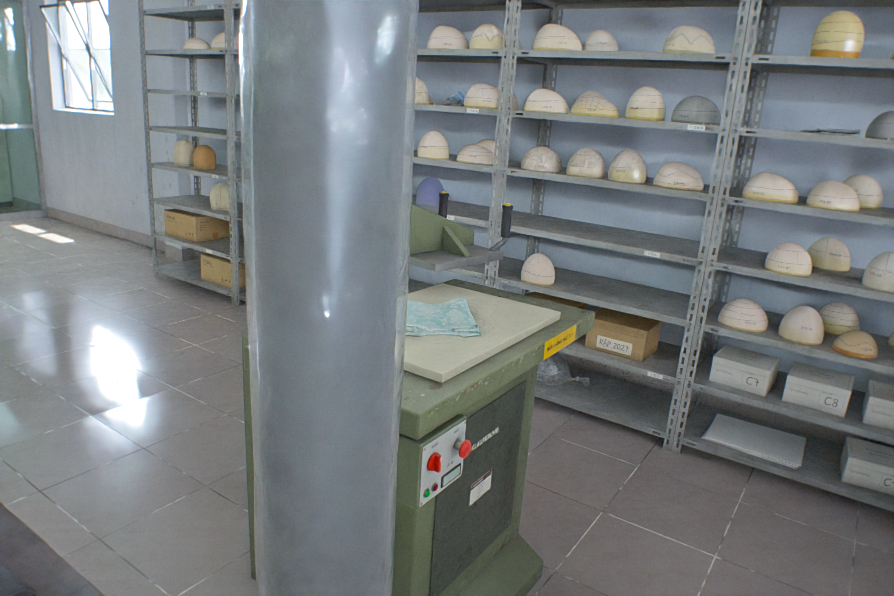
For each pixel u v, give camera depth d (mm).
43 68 6543
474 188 3876
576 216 3541
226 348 3771
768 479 2734
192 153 4744
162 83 5223
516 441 1905
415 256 1994
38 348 3580
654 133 3210
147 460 2578
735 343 3194
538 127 3445
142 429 2811
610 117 2769
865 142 2258
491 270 3272
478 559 1874
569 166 2957
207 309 4419
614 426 3132
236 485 2459
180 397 3130
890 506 2445
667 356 3094
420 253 2038
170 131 4577
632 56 2662
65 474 2439
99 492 2348
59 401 3000
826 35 2277
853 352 2438
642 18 3125
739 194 2674
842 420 2516
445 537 1655
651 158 3244
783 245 2530
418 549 1557
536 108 2966
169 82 5167
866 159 2717
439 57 3700
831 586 2095
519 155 3661
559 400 3205
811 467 2685
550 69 3333
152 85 5505
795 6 2652
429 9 3671
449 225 2099
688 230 3214
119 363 3464
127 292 4668
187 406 3046
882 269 2343
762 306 3086
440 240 2087
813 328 2528
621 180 2830
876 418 2472
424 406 1269
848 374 2928
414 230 1992
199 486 2434
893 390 2534
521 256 3789
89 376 3283
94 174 6359
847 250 2637
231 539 2155
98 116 6104
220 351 3721
